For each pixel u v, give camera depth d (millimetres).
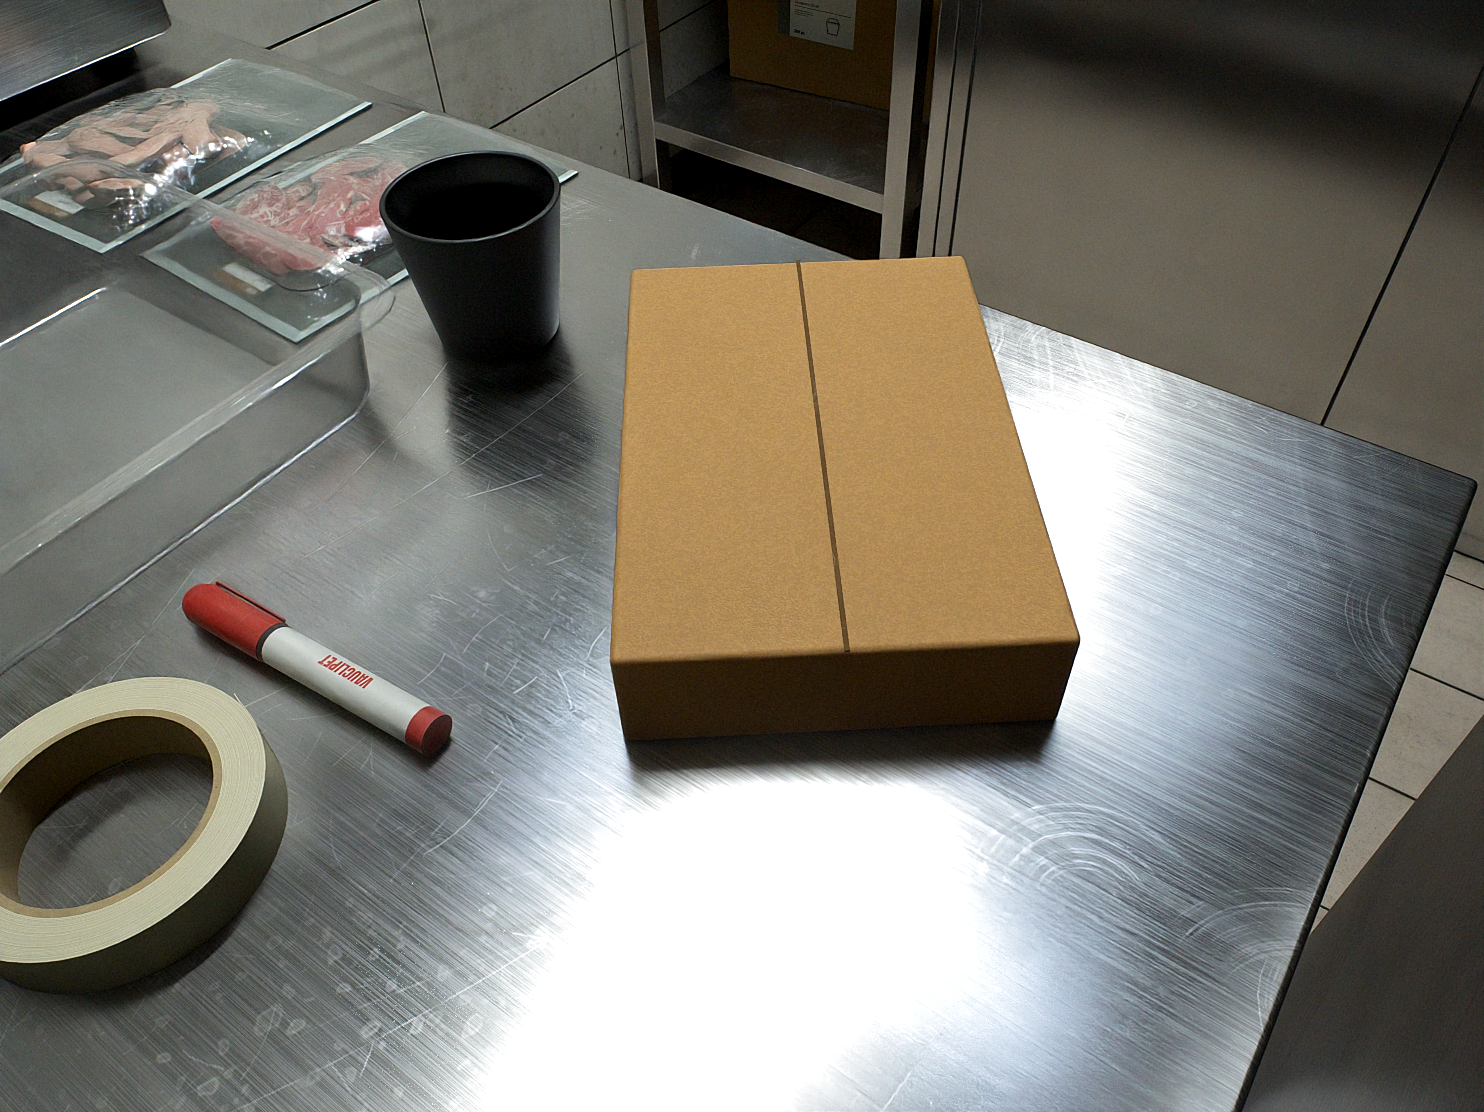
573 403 579
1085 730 439
